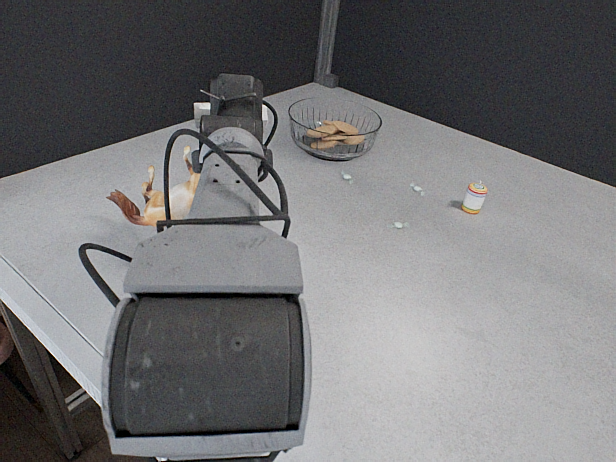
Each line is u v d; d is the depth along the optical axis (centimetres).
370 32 137.8
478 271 80.8
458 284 77.3
